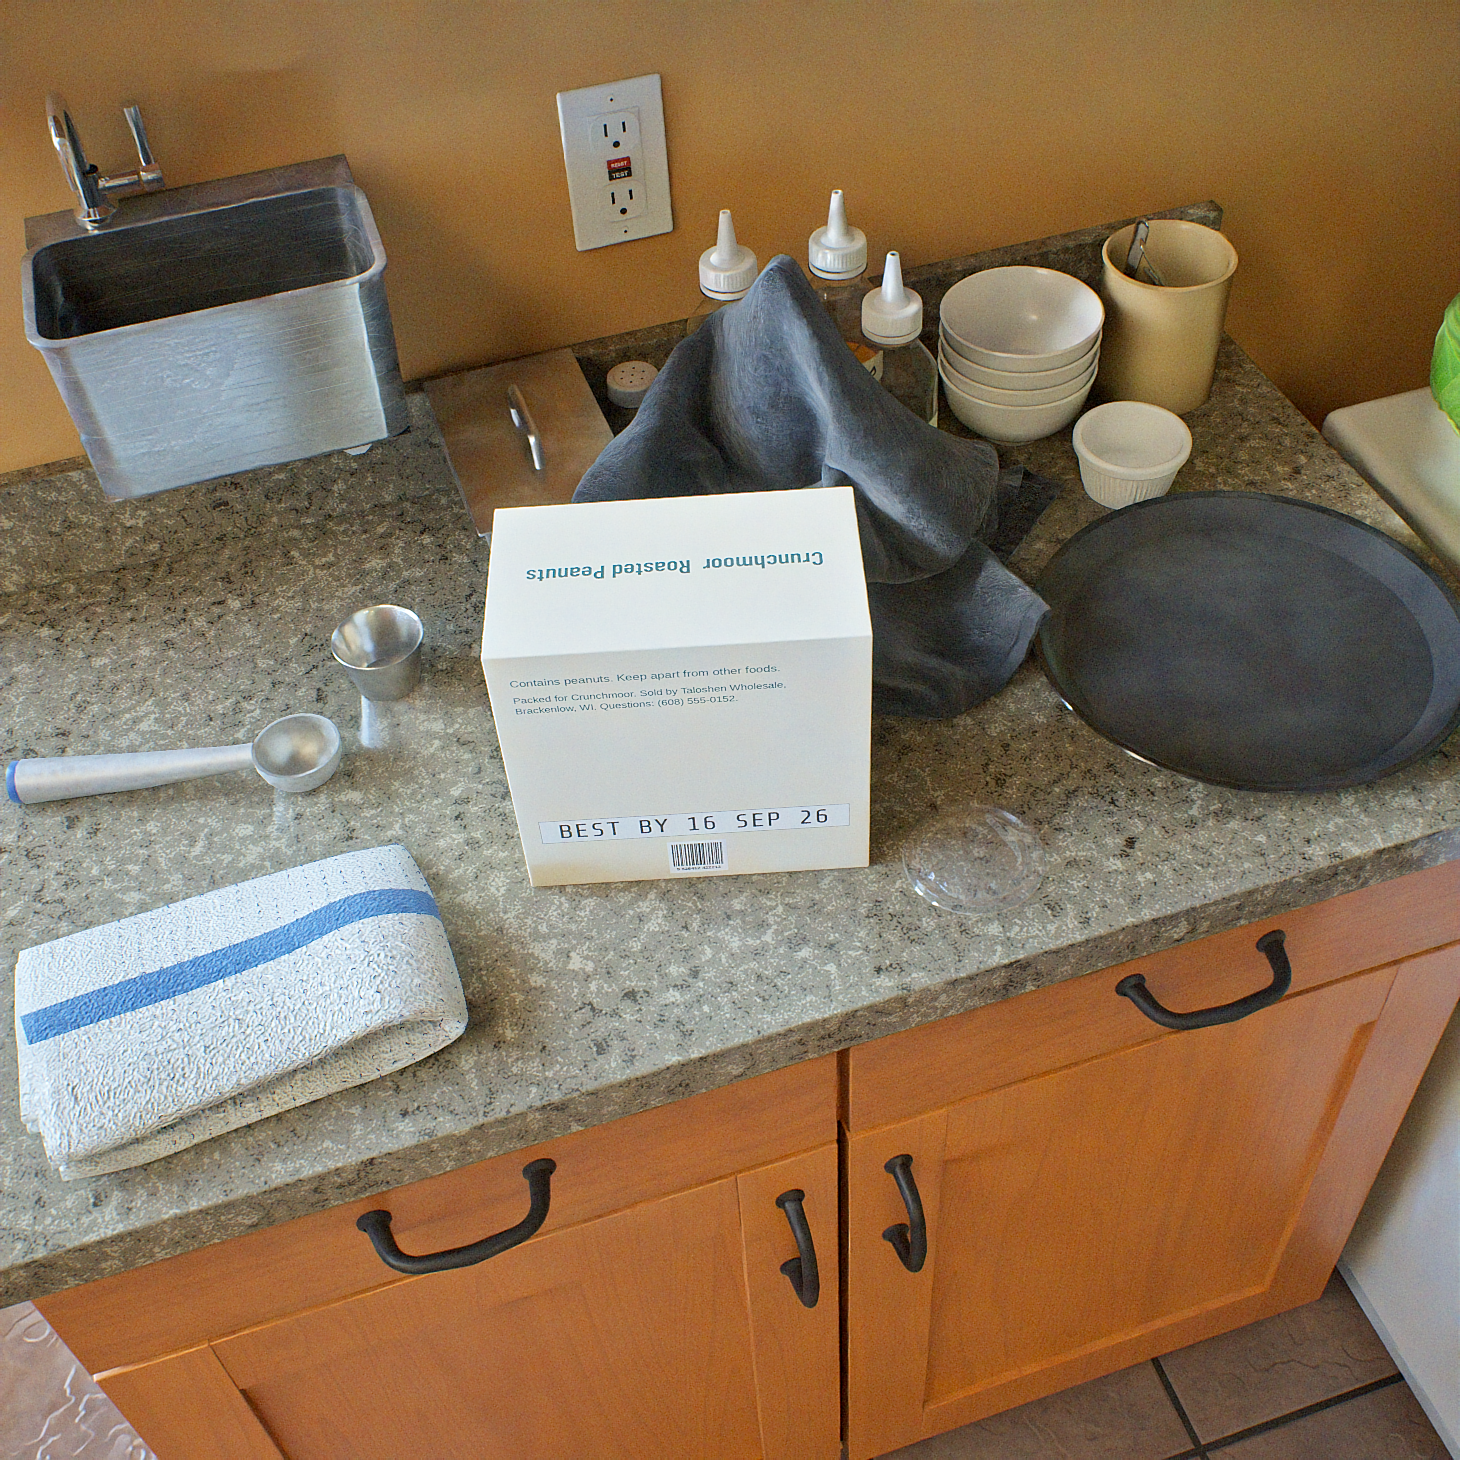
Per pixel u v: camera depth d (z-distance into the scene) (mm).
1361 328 1468
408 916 946
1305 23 1236
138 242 1039
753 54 1120
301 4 1009
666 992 949
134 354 967
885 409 1074
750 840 979
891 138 1196
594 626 877
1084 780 1039
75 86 1001
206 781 1076
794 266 1065
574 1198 1053
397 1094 913
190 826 1051
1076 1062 1142
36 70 988
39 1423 1712
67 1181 887
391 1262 974
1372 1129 1373
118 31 988
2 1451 1694
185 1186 882
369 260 1048
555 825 963
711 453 1123
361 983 909
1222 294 1213
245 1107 904
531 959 969
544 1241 1079
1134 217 1306
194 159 1053
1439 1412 1591
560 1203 1051
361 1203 981
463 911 995
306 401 1026
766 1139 1076
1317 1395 1666
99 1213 874
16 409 1132
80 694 1136
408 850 1028
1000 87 1194
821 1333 1314
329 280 1094
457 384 1179
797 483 1133
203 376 991
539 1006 947
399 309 1169
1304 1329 1711
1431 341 1506
